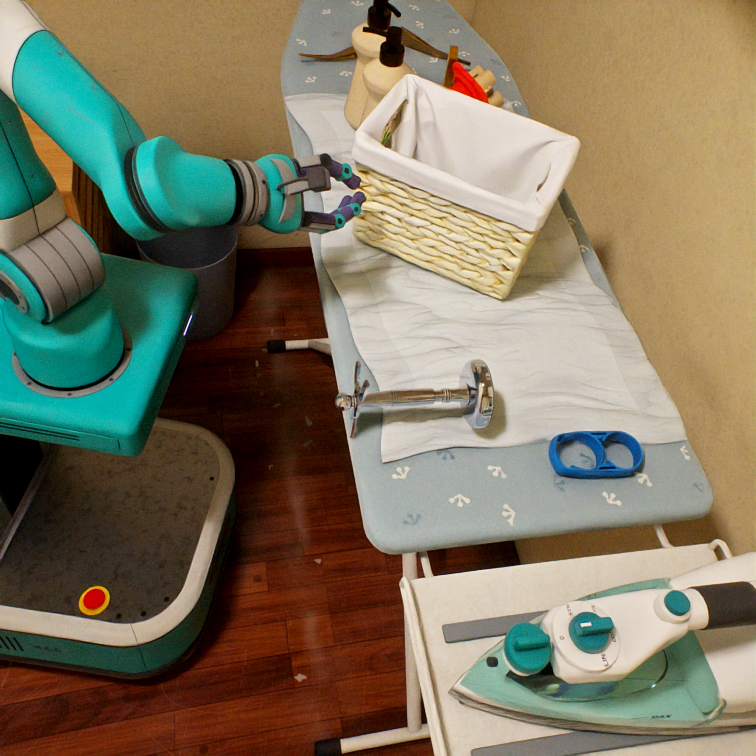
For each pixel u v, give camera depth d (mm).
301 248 2112
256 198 713
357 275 931
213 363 1924
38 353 939
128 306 1095
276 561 1634
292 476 1759
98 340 967
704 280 965
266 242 2083
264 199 718
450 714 662
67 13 1540
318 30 1245
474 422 779
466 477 782
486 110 921
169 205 641
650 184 1064
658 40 1033
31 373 983
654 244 1062
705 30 943
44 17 1539
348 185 825
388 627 1578
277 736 1437
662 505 790
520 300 940
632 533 1176
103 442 1006
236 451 1781
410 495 762
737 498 937
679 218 1006
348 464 1795
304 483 1752
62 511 1385
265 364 1941
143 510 1402
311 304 2082
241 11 1589
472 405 775
